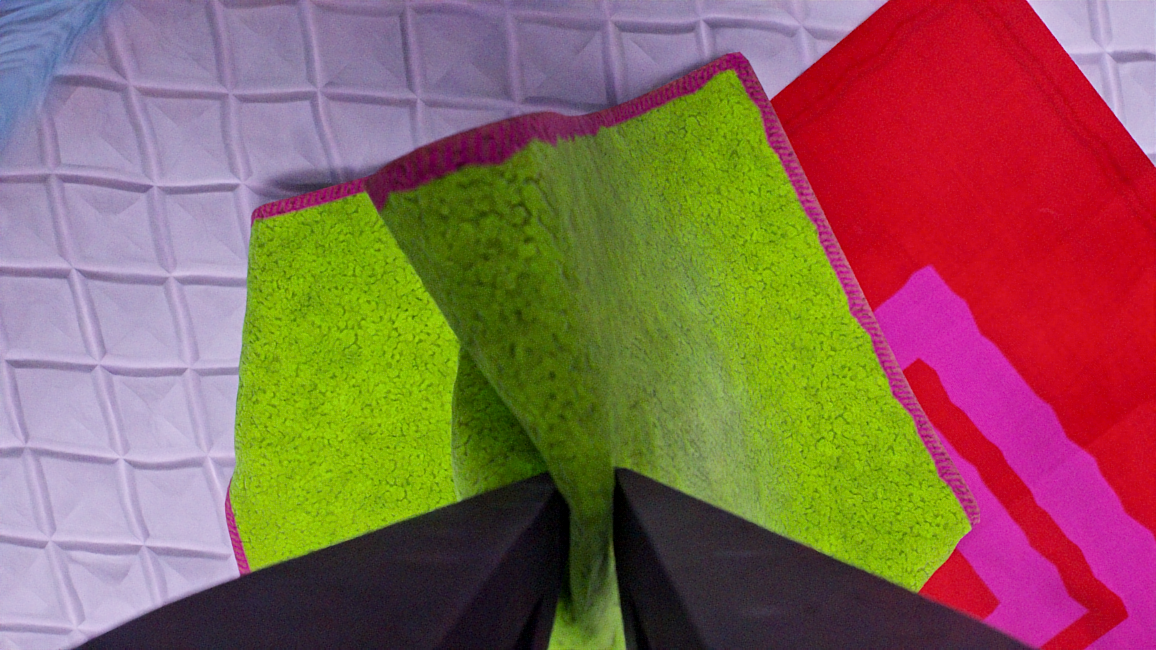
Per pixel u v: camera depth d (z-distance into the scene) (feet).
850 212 0.671
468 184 0.313
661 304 0.557
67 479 0.708
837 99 0.661
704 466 0.503
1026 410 0.688
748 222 0.660
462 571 0.223
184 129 0.674
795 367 0.669
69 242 0.685
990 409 0.688
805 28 0.659
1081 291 0.677
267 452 0.666
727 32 0.660
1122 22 0.655
